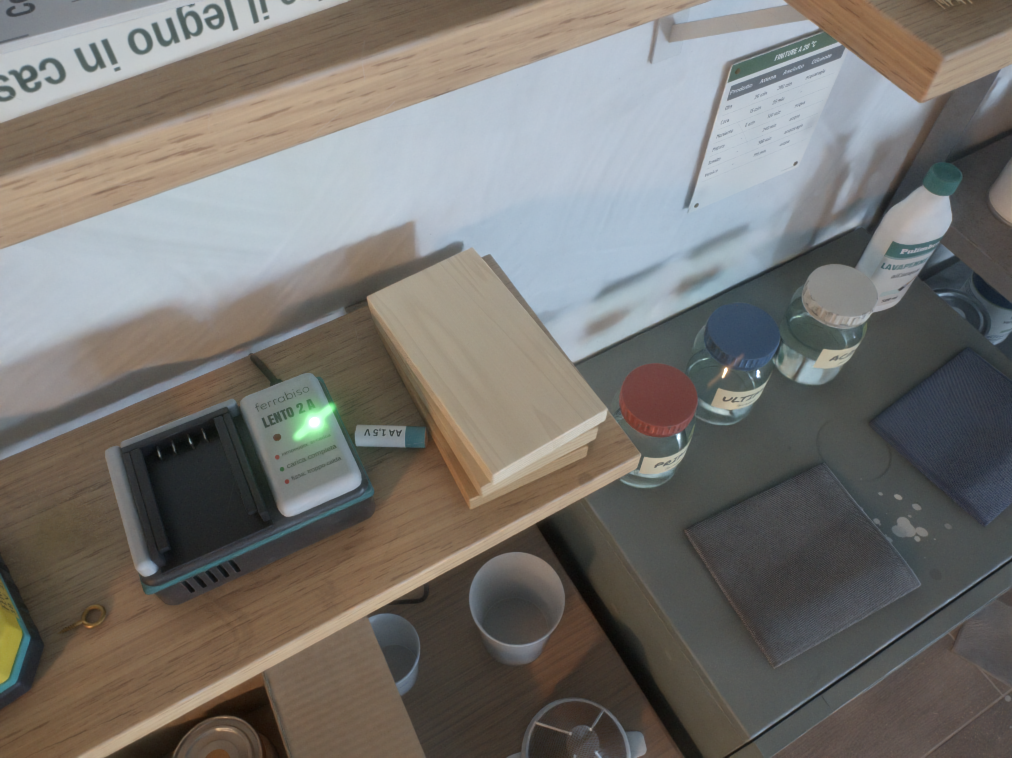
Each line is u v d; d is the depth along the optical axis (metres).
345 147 0.532
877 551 0.800
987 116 1.023
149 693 0.465
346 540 0.518
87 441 0.555
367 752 0.713
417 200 0.605
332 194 0.557
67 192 0.214
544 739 0.850
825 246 1.044
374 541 0.518
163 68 0.227
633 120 0.666
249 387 0.582
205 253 0.538
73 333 0.531
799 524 0.821
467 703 0.869
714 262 0.931
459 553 0.515
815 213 0.975
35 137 0.210
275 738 0.840
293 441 0.489
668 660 0.822
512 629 0.914
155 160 0.220
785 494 0.840
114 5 0.205
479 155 0.602
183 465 0.489
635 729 0.857
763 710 0.727
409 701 0.869
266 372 0.566
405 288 0.577
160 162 0.221
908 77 0.317
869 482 0.856
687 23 0.582
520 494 0.537
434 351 0.546
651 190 0.756
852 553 0.801
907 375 0.933
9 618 0.448
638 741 0.847
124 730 0.454
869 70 0.796
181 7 0.218
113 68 0.219
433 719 0.860
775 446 0.879
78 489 0.535
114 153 0.212
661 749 0.846
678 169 0.753
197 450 0.495
